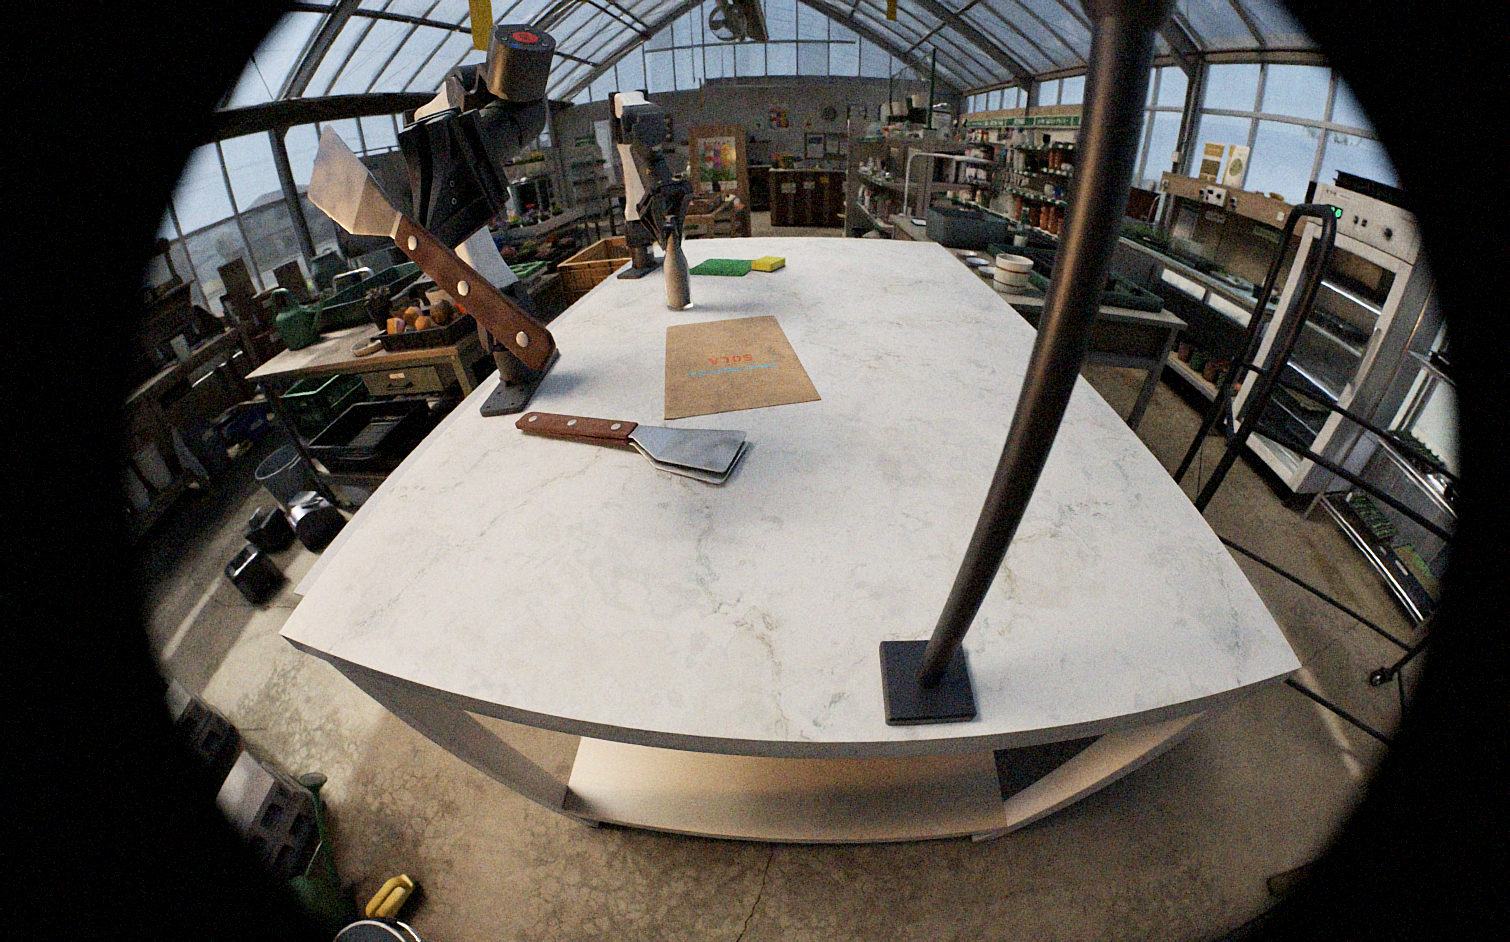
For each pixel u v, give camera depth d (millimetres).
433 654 292
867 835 663
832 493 449
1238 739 846
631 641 318
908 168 2257
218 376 2055
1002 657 302
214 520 1490
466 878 672
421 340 1138
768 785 742
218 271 1942
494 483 461
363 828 692
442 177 274
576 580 361
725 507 434
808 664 306
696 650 314
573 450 509
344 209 259
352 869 601
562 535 402
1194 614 309
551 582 358
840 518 422
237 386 2346
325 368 1160
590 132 7181
